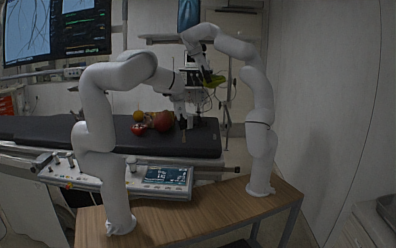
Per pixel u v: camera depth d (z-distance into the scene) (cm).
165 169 101.0
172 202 91.9
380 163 84.1
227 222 80.3
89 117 56.2
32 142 113.0
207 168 106.4
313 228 148.1
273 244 147.3
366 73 95.9
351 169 110.1
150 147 109.3
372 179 89.2
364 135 99.5
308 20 164.7
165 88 88.7
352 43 106.1
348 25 107.1
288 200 92.3
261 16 292.0
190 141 116.6
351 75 111.2
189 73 184.2
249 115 82.5
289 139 220.6
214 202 92.5
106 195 66.4
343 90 121.3
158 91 91.5
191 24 169.3
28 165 99.8
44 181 90.7
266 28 297.7
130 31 309.5
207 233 76.0
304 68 182.3
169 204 90.5
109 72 54.0
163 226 77.5
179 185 90.5
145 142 114.1
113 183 64.9
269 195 96.7
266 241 150.9
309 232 152.9
